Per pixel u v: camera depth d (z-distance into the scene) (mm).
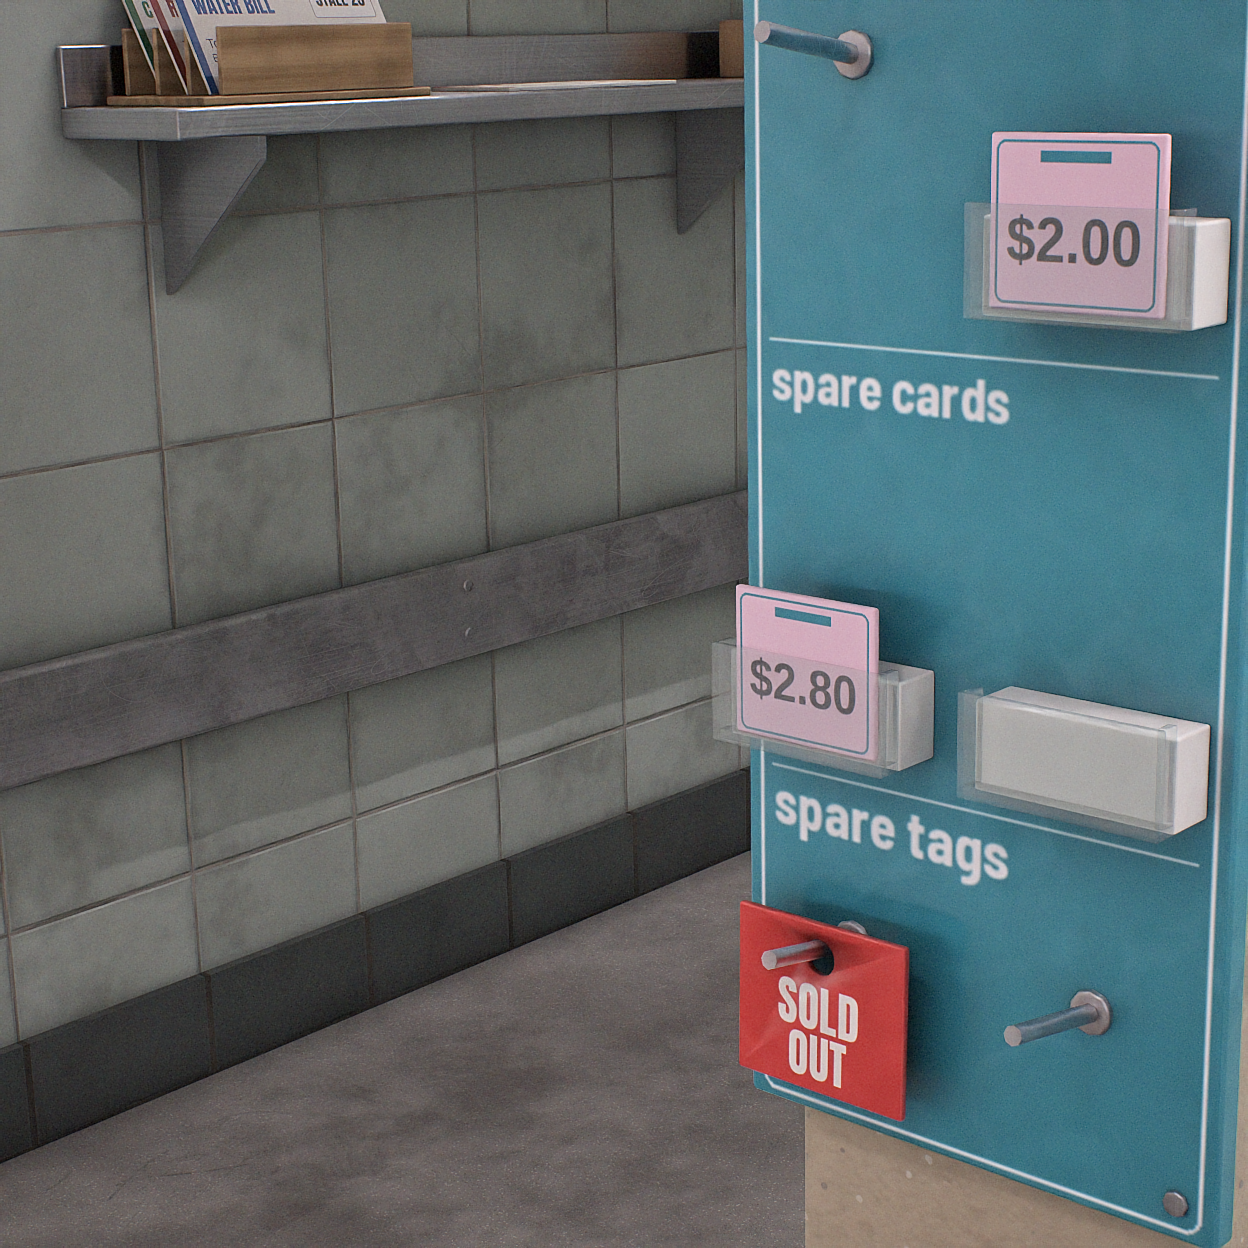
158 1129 2118
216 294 2107
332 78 1977
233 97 1905
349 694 2299
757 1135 2079
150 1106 2164
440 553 2362
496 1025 2323
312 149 2164
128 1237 1928
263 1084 2204
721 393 2652
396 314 2271
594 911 2605
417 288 2286
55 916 2078
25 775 1997
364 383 2253
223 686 2143
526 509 2445
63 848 2074
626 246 2498
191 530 2126
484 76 2298
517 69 2330
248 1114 2143
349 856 2332
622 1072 2211
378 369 2264
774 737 711
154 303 2059
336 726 2293
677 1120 2111
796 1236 1904
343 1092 2183
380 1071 2226
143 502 2082
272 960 2261
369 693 2319
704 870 2737
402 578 2291
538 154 2381
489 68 2301
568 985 2416
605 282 2483
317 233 2183
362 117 1995
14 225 1943
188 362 2095
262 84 1924
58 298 1985
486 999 2386
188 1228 1940
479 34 2296
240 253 2120
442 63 2255
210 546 2145
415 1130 2104
